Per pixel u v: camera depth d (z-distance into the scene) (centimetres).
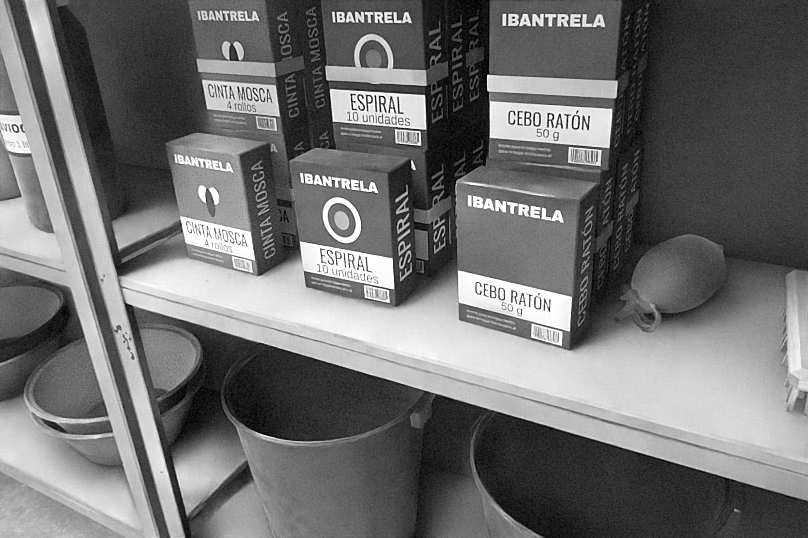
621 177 55.9
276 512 74.9
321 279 61.1
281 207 68.6
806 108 57.1
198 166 63.0
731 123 60.4
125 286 66.5
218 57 64.8
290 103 64.8
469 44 61.9
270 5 60.1
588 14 47.1
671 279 50.7
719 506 59.8
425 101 56.2
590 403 45.7
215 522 87.6
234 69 64.3
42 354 113.3
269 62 62.0
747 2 56.1
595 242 53.3
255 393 82.0
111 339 72.9
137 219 80.0
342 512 71.9
